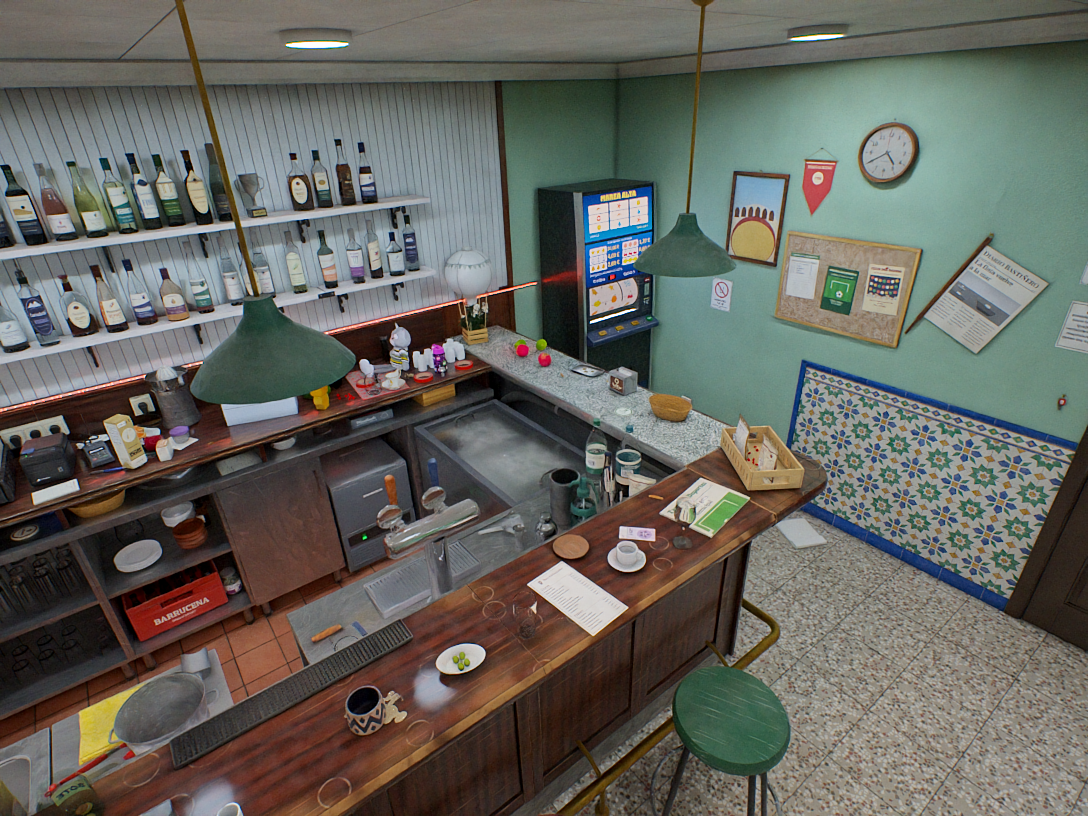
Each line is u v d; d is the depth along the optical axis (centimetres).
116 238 247.6
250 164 283.8
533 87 358.9
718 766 163.7
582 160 399.5
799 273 332.0
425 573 213.8
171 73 251.9
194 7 135.8
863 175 291.0
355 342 345.3
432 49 252.2
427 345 375.1
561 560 192.6
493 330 394.1
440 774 178.7
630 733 247.2
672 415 270.3
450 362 348.4
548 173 386.9
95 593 257.8
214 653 188.8
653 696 247.2
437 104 327.6
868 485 339.3
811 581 324.5
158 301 280.8
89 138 245.8
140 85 248.7
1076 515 263.6
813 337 338.3
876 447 328.5
